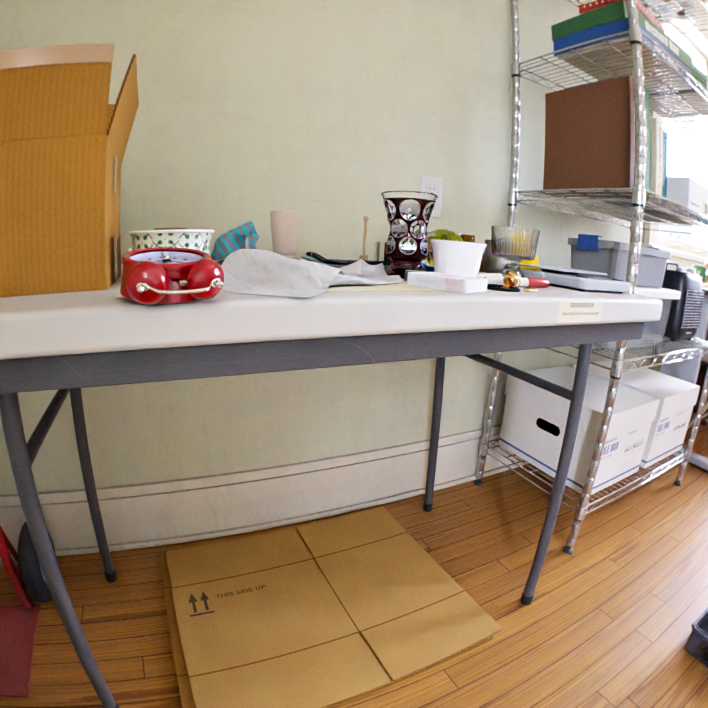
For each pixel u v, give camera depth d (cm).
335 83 95.7
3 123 33.9
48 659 62.0
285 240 79.2
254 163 93.7
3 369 32.1
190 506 106.6
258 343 42.0
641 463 121.6
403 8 96.2
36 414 86.2
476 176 119.0
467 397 138.7
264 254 52.2
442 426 137.4
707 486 132.5
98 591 84.3
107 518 97.6
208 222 93.1
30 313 30.9
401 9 96.1
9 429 39.4
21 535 72.7
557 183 107.3
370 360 47.7
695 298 117.0
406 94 103.7
